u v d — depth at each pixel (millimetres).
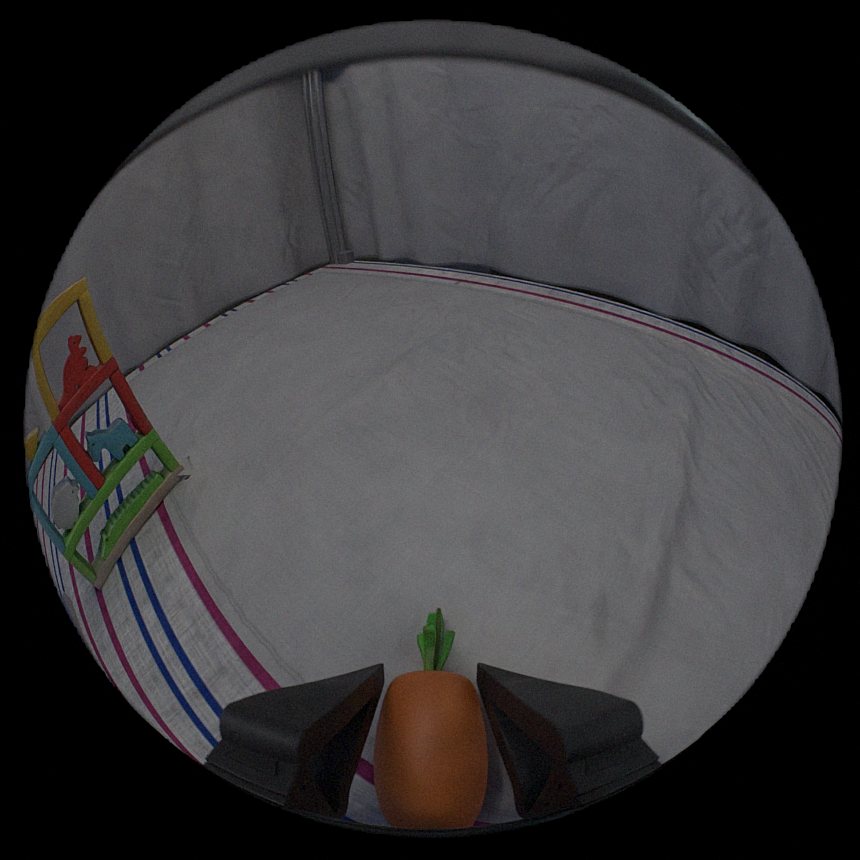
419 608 147
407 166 473
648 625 120
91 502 144
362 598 155
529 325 361
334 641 137
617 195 331
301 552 177
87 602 126
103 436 155
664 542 144
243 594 156
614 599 132
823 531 104
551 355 310
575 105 267
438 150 438
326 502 203
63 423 116
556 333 344
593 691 60
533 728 55
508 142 354
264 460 235
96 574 140
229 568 168
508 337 342
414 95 369
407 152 453
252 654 130
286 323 438
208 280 509
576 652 120
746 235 228
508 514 186
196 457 244
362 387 285
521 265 482
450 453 226
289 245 607
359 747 70
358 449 236
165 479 211
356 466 224
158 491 204
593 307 399
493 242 502
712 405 237
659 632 119
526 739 69
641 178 287
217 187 427
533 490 197
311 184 587
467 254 557
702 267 314
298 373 326
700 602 124
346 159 548
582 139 303
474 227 512
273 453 239
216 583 160
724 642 101
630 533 161
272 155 465
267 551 177
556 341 330
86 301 115
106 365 147
